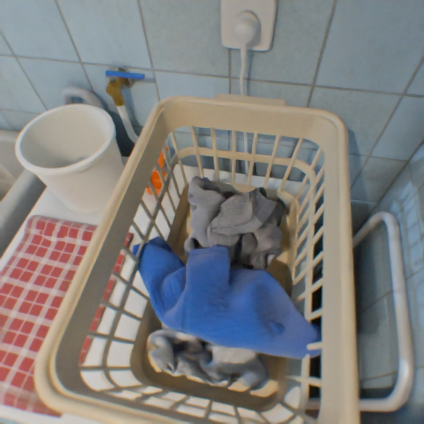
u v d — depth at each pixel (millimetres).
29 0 528
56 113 618
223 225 480
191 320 392
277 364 484
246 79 564
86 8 519
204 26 501
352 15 442
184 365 435
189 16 493
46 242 616
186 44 532
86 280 344
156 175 685
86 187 585
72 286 336
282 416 450
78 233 610
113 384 371
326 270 374
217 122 521
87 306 350
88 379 486
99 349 509
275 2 441
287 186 677
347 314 310
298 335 385
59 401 278
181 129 702
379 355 621
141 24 521
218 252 454
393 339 576
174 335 458
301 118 484
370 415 617
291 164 554
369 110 561
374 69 498
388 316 610
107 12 516
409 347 501
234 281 459
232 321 387
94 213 657
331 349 314
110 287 562
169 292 439
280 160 554
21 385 478
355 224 858
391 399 504
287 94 570
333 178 424
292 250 554
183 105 509
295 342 380
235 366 424
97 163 559
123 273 581
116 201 398
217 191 528
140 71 599
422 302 502
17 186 719
